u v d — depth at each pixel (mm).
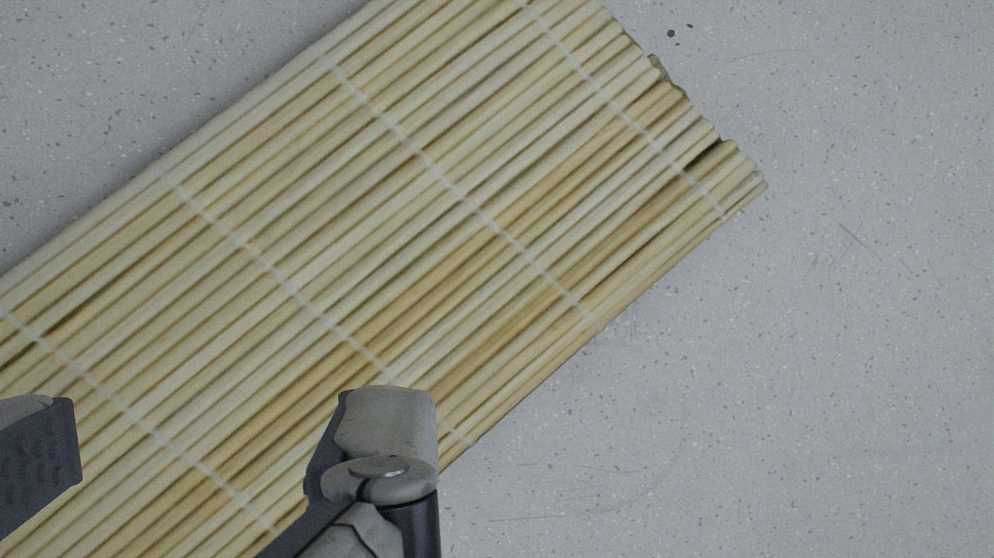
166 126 259
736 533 316
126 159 257
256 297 259
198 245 255
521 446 293
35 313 243
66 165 252
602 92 288
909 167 331
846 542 329
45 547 245
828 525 327
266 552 92
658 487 307
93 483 249
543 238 284
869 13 324
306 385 266
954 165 337
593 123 288
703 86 307
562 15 281
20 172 249
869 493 331
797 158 318
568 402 297
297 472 264
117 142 256
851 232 325
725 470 314
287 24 268
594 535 301
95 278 247
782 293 318
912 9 330
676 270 306
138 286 251
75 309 247
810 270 321
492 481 290
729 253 312
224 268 257
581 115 286
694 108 297
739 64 310
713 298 310
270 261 260
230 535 258
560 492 297
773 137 315
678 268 306
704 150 300
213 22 262
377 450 120
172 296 253
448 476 286
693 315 309
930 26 332
